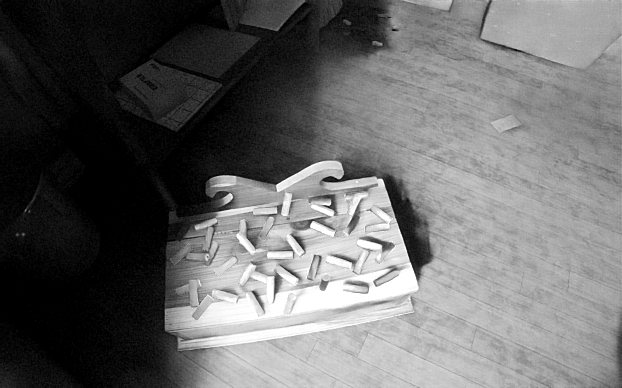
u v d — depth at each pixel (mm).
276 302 590
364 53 1185
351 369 631
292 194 687
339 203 698
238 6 948
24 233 559
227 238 662
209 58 870
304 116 1012
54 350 655
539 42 1131
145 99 701
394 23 1301
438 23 1303
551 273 716
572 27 1037
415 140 949
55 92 773
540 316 664
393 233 656
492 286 708
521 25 1117
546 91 1064
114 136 541
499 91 1064
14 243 553
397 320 681
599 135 947
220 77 822
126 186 893
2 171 656
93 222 796
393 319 682
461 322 670
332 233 647
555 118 991
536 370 606
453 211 818
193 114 750
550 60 1164
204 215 692
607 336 633
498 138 947
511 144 934
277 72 1135
